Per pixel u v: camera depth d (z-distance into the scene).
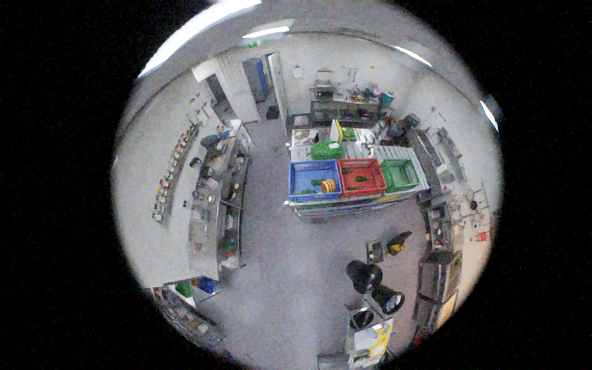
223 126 2.065
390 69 1.676
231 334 0.822
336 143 1.048
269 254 1.882
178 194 1.058
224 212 1.489
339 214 2.029
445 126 1.273
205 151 1.691
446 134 1.234
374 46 1.232
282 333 1.065
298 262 1.821
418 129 1.989
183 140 1.116
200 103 1.316
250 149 2.895
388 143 1.722
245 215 2.193
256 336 0.939
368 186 1.010
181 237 0.960
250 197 2.351
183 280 0.668
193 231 1.191
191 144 1.314
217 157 1.728
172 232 0.821
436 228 1.497
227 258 1.583
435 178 1.503
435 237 1.475
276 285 1.621
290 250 1.917
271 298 1.489
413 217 1.994
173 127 0.871
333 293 1.527
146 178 0.507
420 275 1.360
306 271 1.746
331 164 1.010
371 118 2.917
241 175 2.271
